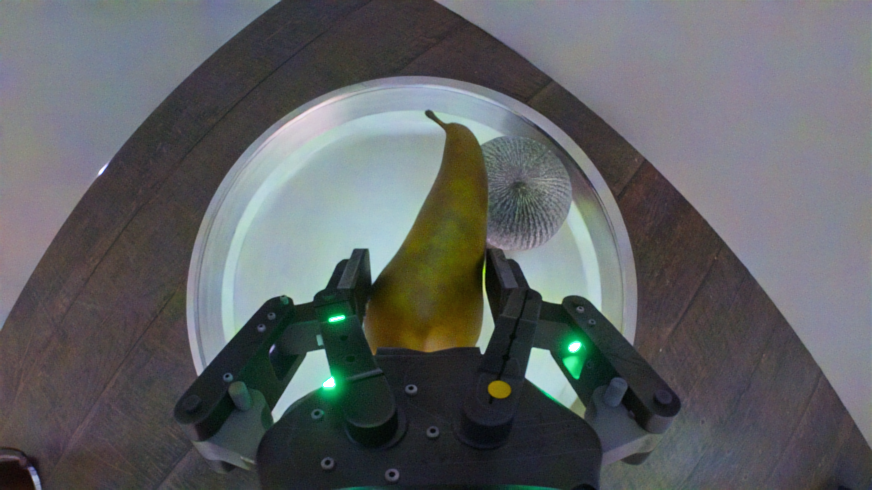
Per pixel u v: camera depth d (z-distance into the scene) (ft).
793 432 0.772
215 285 0.809
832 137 0.437
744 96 0.559
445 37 1.050
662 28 0.603
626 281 0.753
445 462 0.210
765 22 0.413
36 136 0.632
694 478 0.754
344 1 1.093
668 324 0.858
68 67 0.611
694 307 0.869
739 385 0.816
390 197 0.895
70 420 0.727
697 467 0.762
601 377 0.308
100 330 0.808
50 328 0.794
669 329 0.855
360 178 0.905
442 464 0.208
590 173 0.811
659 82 0.723
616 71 0.805
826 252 0.596
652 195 0.941
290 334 0.361
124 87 0.824
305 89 0.998
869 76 0.311
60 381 0.755
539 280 0.856
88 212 0.897
